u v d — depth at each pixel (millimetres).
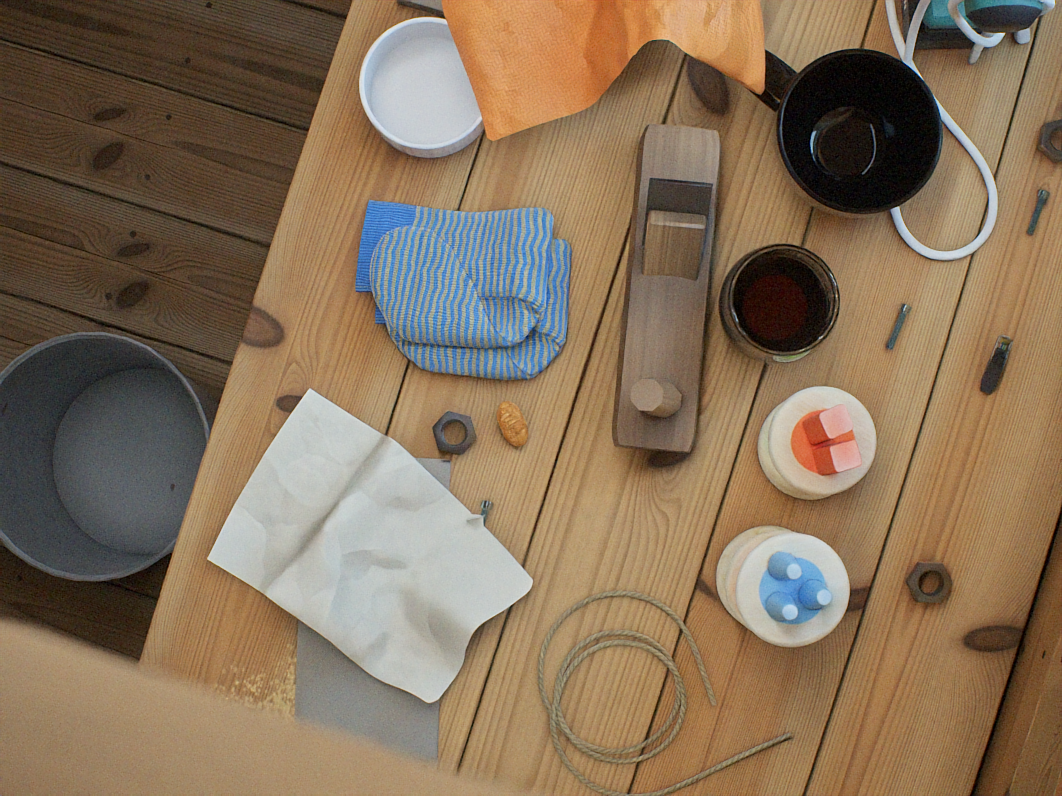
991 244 1667
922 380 1663
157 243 2552
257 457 1661
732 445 1661
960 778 1650
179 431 2537
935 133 1584
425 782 221
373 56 1612
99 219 2554
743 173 1670
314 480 1655
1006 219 1668
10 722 178
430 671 1642
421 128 1665
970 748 1651
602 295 1666
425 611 1633
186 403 2538
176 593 1657
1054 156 1654
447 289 1625
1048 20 1675
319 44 2562
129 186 2555
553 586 1657
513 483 1660
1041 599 1655
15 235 2553
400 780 217
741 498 1659
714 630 1655
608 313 1665
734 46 1550
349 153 1671
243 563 1656
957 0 1466
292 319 1666
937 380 1664
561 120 1672
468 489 1660
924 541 1658
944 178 1669
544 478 1660
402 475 1630
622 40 1532
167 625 1656
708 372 1663
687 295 1605
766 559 1497
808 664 1654
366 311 1666
